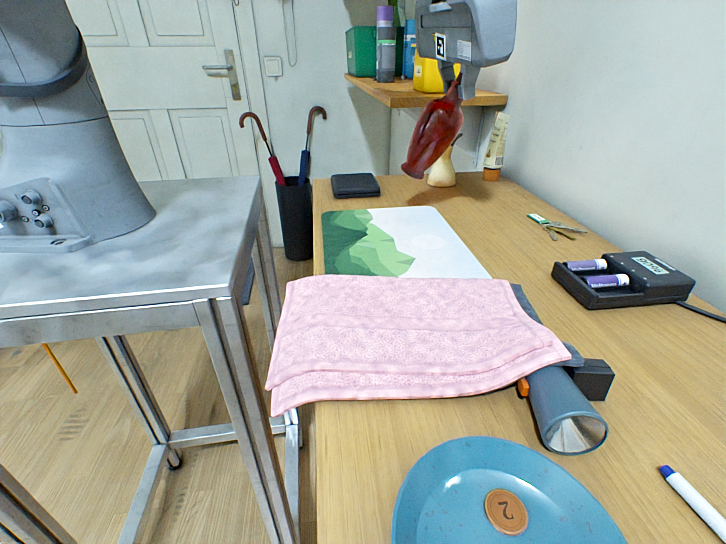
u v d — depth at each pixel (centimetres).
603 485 22.5
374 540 20.0
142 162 198.8
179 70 178.3
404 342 31.6
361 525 20.7
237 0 165.8
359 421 26.6
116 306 36.0
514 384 29.4
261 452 52.4
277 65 181.2
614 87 50.6
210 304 38.2
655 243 46.1
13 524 51.6
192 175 206.5
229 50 176.1
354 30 132.9
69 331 36.9
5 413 126.6
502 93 80.8
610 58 50.9
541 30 65.6
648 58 45.2
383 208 62.7
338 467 23.6
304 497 101.8
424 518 20.4
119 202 46.7
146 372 142.6
